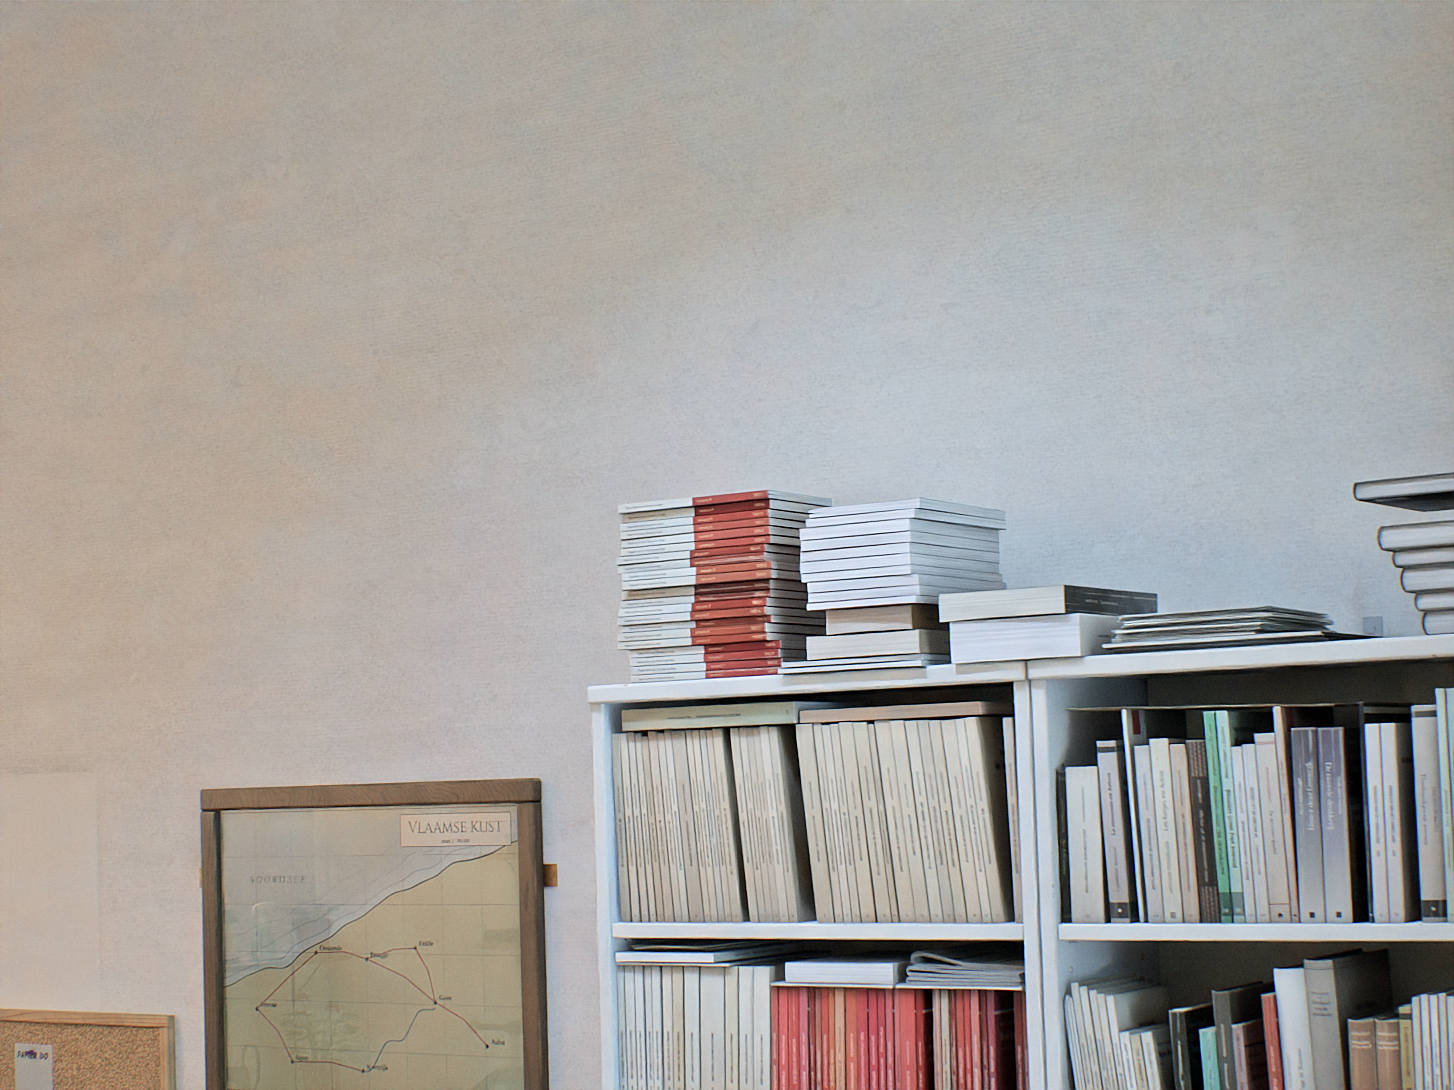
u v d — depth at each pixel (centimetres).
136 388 420.5
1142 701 314.0
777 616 314.8
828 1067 307.3
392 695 386.3
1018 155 332.9
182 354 415.1
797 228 351.0
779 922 312.5
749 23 357.4
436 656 382.0
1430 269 301.6
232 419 408.0
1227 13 317.8
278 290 404.1
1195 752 283.4
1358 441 305.4
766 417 352.1
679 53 363.7
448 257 385.1
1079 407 326.0
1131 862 288.8
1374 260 305.5
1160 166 321.6
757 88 356.0
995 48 335.6
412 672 384.3
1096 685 303.9
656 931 321.0
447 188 386.0
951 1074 298.5
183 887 408.2
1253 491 312.4
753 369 353.7
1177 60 321.2
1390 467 303.0
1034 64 332.3
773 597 315.6
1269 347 312.3
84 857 421.1
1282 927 275.9
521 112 379.0
